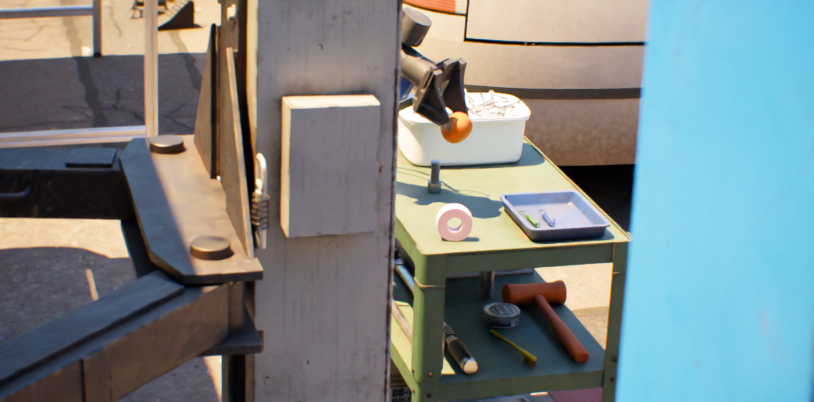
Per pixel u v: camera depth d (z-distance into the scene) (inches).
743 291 48.12
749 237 47.59
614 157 215.20
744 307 48.10
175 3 311.06
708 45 49.51
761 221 46.81
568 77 210.09
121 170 114.55
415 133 149.25
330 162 101.44
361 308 107.53
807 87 43.82
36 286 197.43
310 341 107.37
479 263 132.27
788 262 45.37
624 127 213.52
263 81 101.14
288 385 107.97
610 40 209.47
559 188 146.50
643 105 54.45
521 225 136.55
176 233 102.93
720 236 49.42
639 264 55.45
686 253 51.81
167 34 306.30
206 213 106.31
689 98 51.01
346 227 103.04
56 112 260.61
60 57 289.93
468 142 150.09
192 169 113.95
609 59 210.14
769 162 46.16
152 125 226.17
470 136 149.92
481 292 151.03
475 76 210.28
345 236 105.68
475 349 141.25
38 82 275.47
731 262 48.79
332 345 107.85
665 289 53.50
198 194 109.46
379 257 106.72
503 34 208.25
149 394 172.83
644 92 54.31
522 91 210.18
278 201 103.82
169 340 94.57
